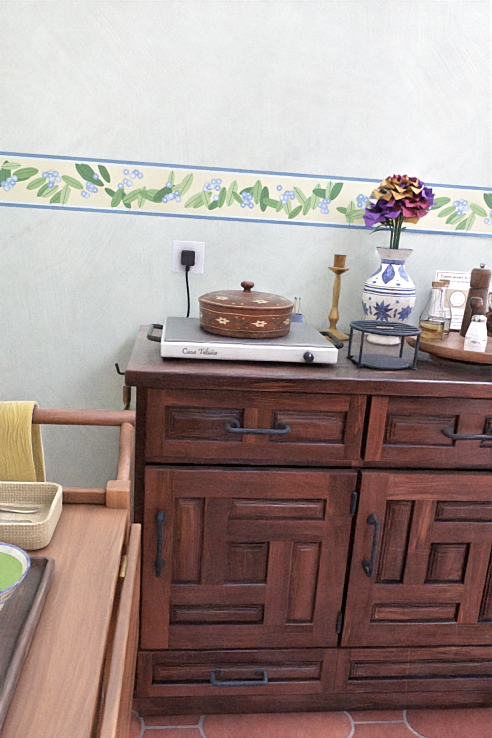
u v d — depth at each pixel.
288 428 1.217
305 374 1.215
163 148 1.524
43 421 1.021
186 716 1.471
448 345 1.373
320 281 1.651
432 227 1.642
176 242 1.585
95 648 0.623
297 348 1.263
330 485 1.287
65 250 1.565
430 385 1.234
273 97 1.518
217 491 1.265
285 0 1.464
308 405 1.235
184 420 1.216
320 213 1.603
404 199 1.428
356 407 1.247
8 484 0.883
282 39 1.486
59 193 1.527
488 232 1.660
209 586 1.322
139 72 1.474
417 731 1.473
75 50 1.448
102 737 0.540
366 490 1.299
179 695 1.389
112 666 0.624
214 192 1.563
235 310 1.268
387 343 1.543
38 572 0.730
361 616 1.381
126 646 0.658
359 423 1.256
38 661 0.601
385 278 1.500
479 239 1.664
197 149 1.533
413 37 1.514
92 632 0.646
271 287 1.643
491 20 1.521
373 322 1.374
